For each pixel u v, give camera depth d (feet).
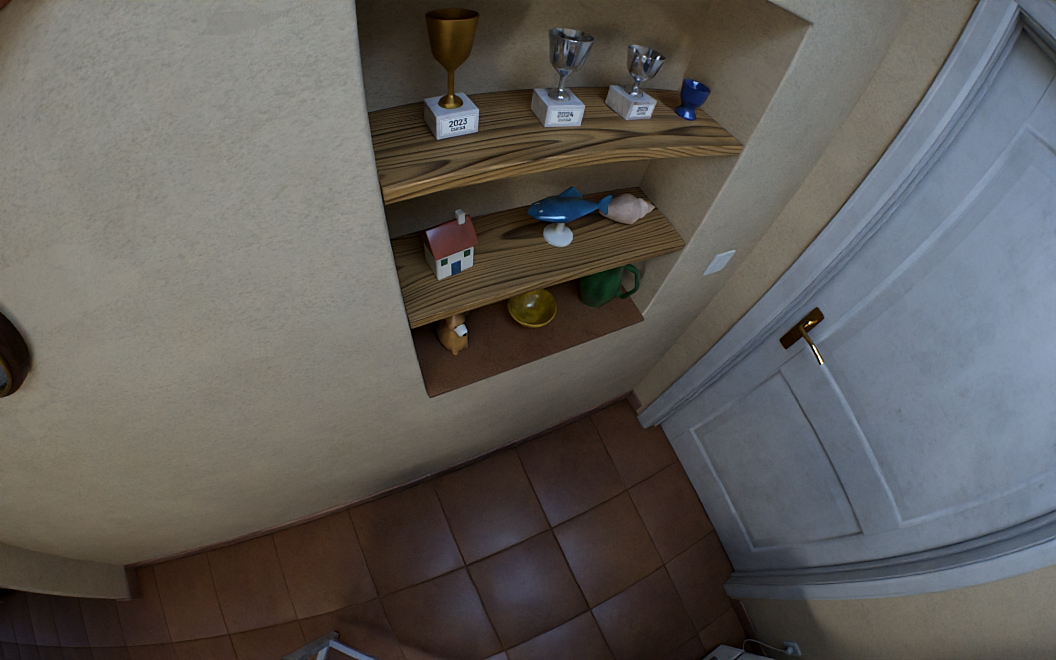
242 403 1.790
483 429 4.209
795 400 3.446
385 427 2.961
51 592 1.617
